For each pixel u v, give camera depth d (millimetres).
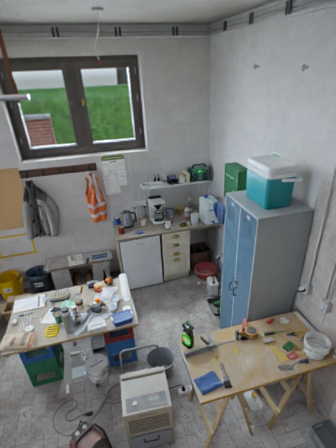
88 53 3439
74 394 3100
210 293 4290
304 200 2560
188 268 4609
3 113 3486
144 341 3670
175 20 3329
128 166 4184
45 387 3178
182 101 3973
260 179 2434
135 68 3771
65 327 2778
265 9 2584
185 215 4564
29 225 3976
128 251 4153
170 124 4071
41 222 4074
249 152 3297
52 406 2996
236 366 2381
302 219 2456
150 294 4426
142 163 4219
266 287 2726
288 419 2815
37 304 3177
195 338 2639
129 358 3380
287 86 2516
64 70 3561
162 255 4412
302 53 2288
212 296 4345
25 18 2864
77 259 4458
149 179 4359
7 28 3139
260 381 2263
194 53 3742
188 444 2656
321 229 2382
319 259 2505
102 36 3384
